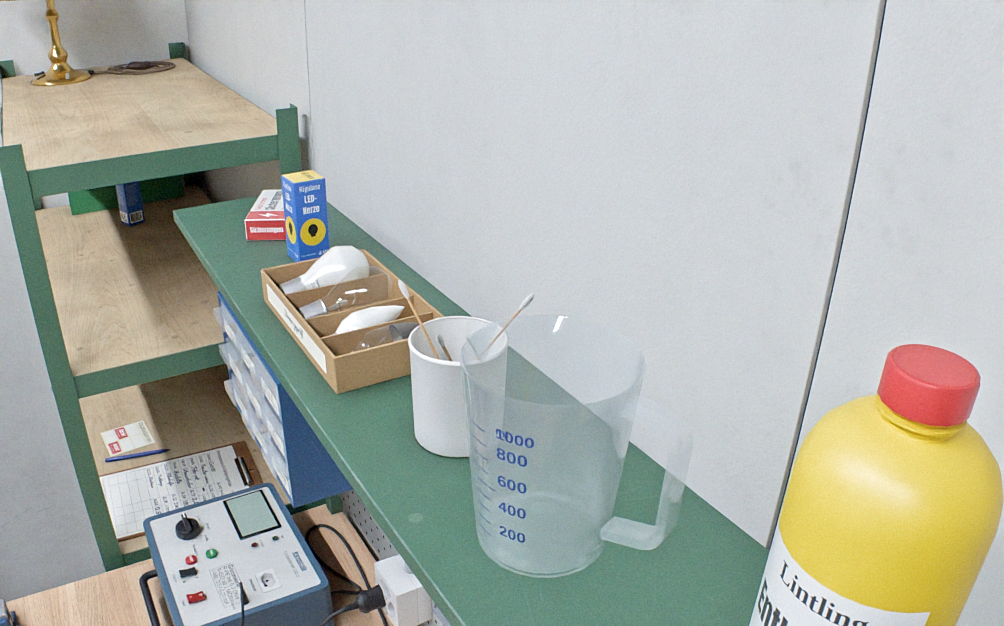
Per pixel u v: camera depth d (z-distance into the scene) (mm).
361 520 1331
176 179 2008
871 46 426
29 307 2039
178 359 1313
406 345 747
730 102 526
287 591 1201
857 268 468
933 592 283
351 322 785
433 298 915
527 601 510
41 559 2328
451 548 553
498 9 741
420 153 950
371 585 1363
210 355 1341
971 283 405
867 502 282
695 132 561
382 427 683
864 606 291
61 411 1234
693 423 631
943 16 385
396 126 992
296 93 1306
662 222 613
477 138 827
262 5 1377
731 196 545
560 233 735
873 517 280
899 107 420
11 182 1067
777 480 563
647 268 640
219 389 1917
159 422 1781
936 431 281
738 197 540
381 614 1297
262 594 1193
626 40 600
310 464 1061
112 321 1400
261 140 1245
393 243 1079
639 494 610
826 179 474
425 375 620
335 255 872
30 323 2056
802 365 522
